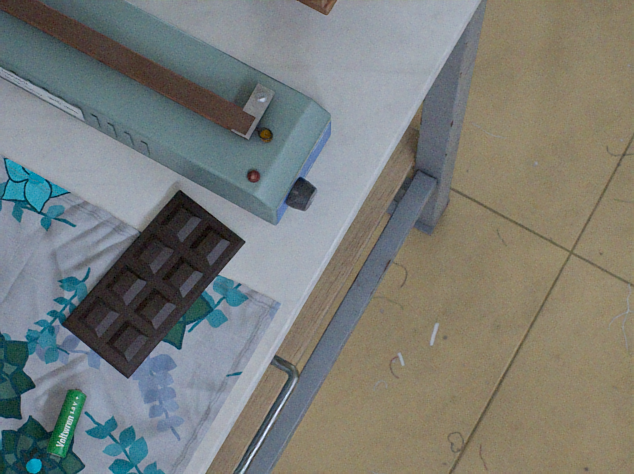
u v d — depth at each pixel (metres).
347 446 2.142
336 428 2.148
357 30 1.426
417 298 2.191
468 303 2.189
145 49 1.358
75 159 1.398
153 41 1.360
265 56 1.420
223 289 1.368
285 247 1.377
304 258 1.375
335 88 1.412
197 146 1.337
